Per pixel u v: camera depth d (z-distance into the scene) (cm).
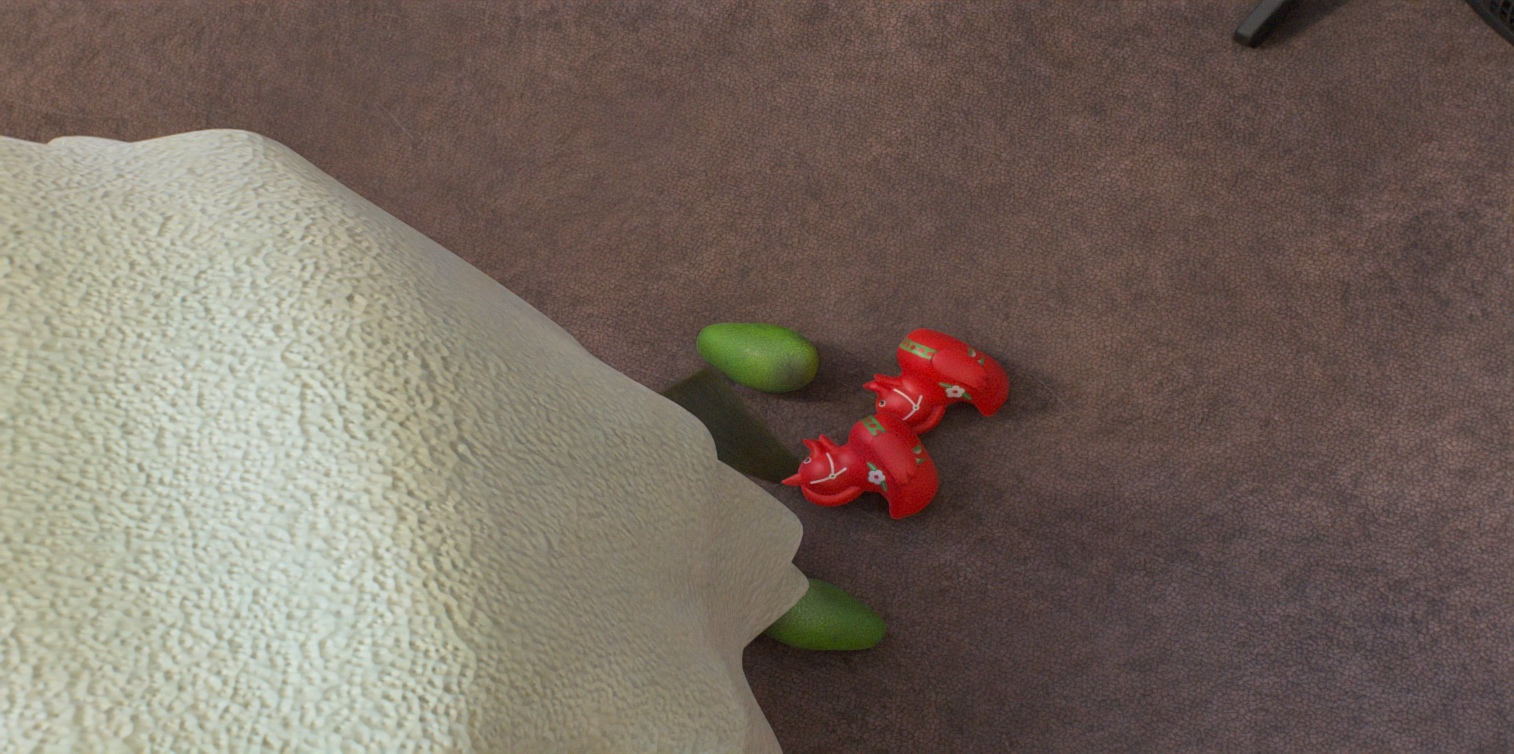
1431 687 170.8
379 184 193.6
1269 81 196.4
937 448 180.9
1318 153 192.9
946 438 181.3
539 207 192.2
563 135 195.5
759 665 172.8
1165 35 198.9
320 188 125.2
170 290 116.3
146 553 107.9
